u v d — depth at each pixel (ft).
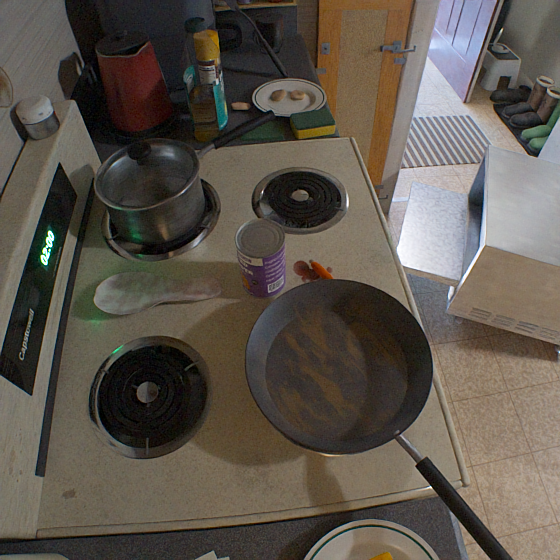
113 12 2.786
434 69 9.674
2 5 2.043
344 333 2.044
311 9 3.950
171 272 2.327
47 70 2.536
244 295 2.235
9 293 1.621
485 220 4.313
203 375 1.968
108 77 2.641
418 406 1.705
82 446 1.761
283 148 2.961
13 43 2.130
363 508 1.682
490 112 8.574
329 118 3.001
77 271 2.339
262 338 1.957
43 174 2.020
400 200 6.872
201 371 1.980
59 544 1.520
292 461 1.740
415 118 8.311
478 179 5.478
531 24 8.460
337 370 1.932
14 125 2.118
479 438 4.614
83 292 2.252
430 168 7.384
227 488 1.673
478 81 9.392
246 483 1.686
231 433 1.812
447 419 1.827
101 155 2.971
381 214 2.565
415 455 1.540
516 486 4.273
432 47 9.665
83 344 2.064
